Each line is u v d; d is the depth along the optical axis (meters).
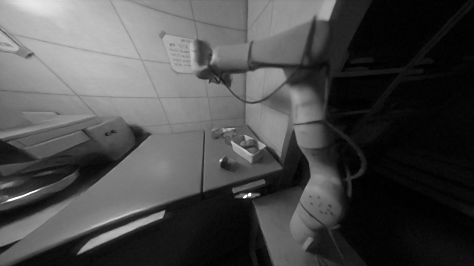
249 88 0.978
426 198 1.379
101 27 0.683
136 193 0.470
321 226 0.345
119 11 0.674
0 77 0.704
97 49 0.711
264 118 0.778
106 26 0.685
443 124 1.447
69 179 0.590
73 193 0.597
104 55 0.725
